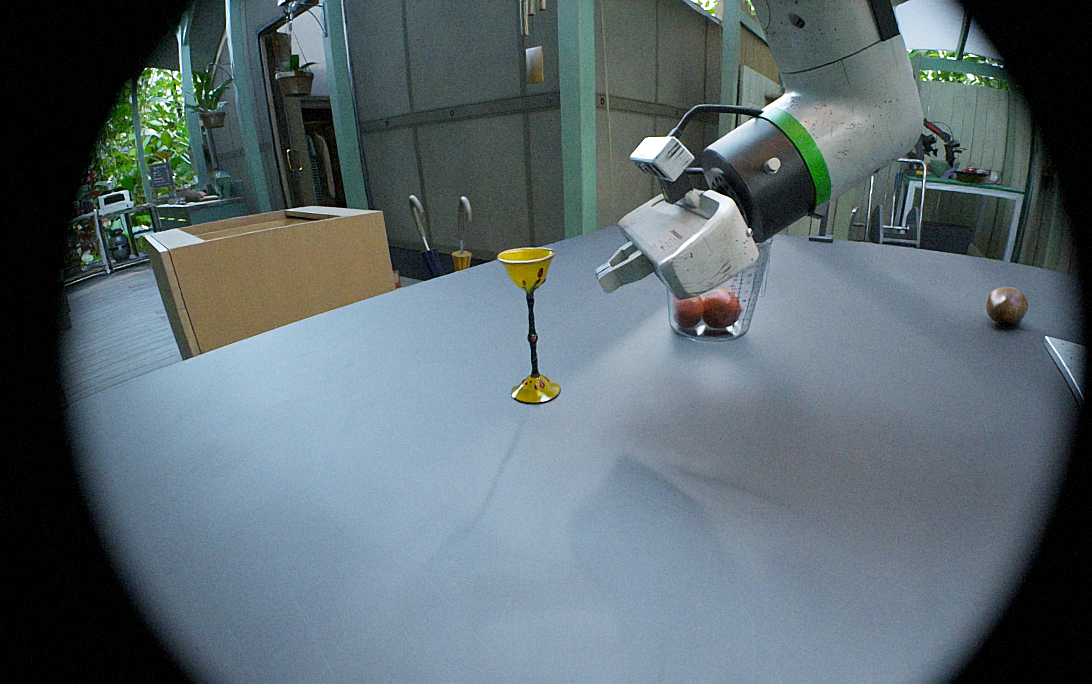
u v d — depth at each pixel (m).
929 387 0.443
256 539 0.282
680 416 0.415
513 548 0.280
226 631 0.216
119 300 3.883
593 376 0.493
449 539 0.287
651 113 2.179
